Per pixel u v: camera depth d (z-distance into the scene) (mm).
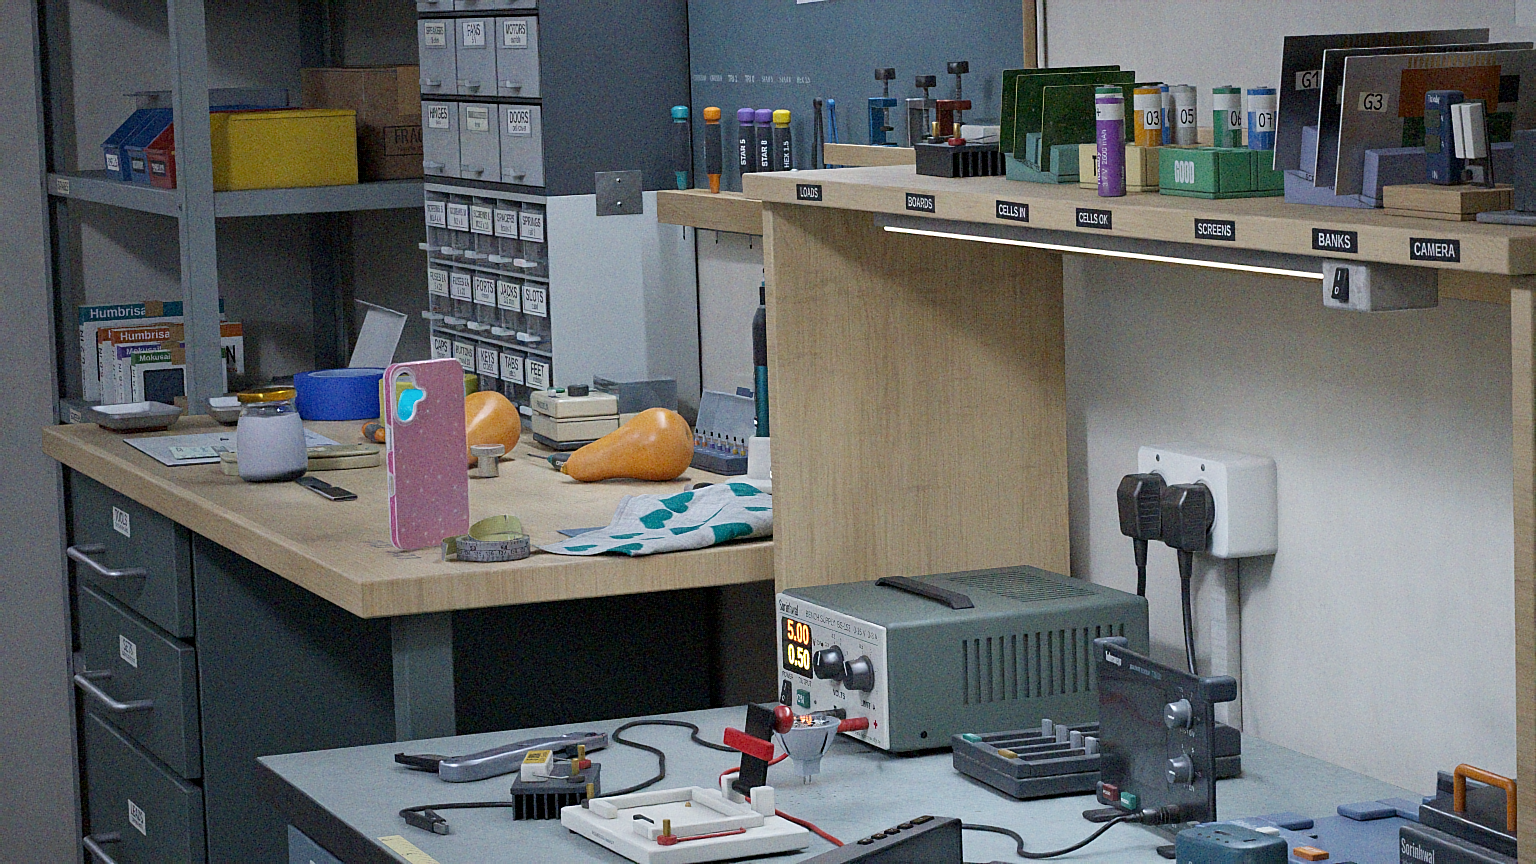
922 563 3015
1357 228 2082
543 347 3919
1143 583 2869
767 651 3785
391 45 4895
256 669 3712
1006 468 3035
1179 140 2499
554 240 3827
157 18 5087
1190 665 2791
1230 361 2838
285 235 5178
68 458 3980
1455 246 1989
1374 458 2651
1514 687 2503
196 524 3431
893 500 3001
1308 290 2721
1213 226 2236
